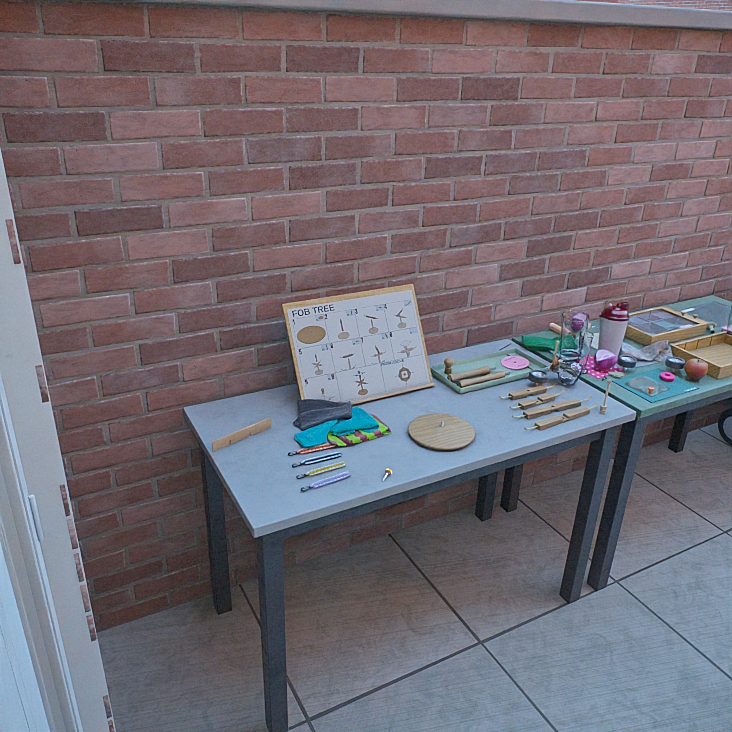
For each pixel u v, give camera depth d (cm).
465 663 209.4
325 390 196.2
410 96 193.3
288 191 187.5
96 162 161.4
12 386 104.0
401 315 208.9
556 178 231.3
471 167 213.0
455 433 182.7
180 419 199.7
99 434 189.3
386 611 227.7
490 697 198.7
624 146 240.7
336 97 183.0
